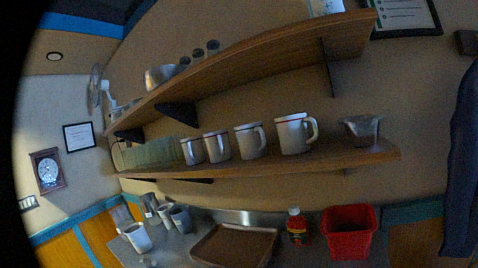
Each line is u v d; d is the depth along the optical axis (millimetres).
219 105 662
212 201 794
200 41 628
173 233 709
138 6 696
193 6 601
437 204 474
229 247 575
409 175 524
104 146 1108
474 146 320
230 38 590
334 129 564
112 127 566
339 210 550
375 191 569
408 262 576
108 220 990
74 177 735
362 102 522
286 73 566
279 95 589
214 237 646
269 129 625
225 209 766
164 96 450
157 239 644
